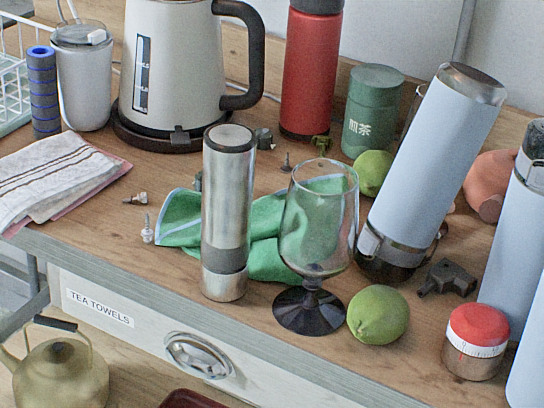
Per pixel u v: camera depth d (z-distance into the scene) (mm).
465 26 1192
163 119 1189
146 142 1200
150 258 1017
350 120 1207
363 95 1171
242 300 968
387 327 889
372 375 888
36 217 1050
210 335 973
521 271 869
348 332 938
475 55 1231
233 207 889
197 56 1159
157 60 1151
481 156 1136
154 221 1077
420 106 958
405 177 956
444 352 903
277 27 1374
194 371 1016
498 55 1215
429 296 998
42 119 1190
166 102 1177
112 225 1064
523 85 1218
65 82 1186
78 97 1196
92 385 1606
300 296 968
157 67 1155
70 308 1127
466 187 1128
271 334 927
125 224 1068
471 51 1232
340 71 1299
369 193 1133
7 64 1389
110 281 1017
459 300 996
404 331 946
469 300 998
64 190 1079
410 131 960
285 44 1211
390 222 973
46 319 1563
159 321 1048
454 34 1232
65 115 1225
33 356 1612
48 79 1157
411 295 997
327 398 965
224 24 1367
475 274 1038
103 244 1032
